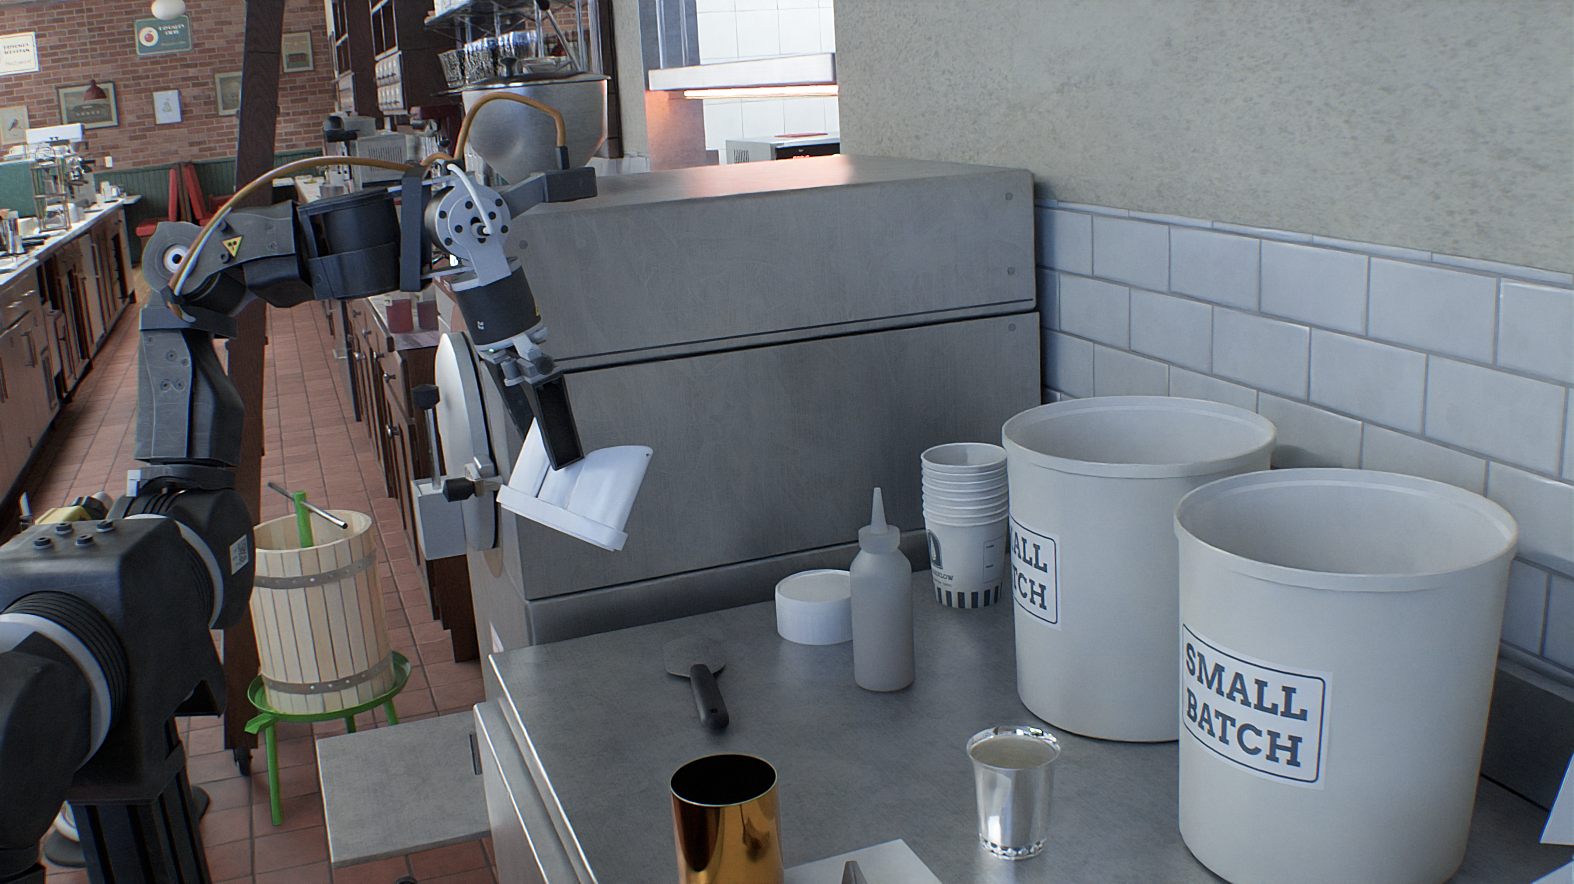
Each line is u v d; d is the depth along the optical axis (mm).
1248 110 1328
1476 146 1067
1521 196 1032
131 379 8163
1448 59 1079
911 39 1983
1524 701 1050
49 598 792
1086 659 1206
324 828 2900
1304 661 900
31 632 750
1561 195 995
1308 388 1312
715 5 6073
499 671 1451
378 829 1699
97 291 9102
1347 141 1207
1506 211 1049
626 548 1580
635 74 3391
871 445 1663
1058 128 1657
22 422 5641
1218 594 942
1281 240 1316
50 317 6993
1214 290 1424
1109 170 1570
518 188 1042
